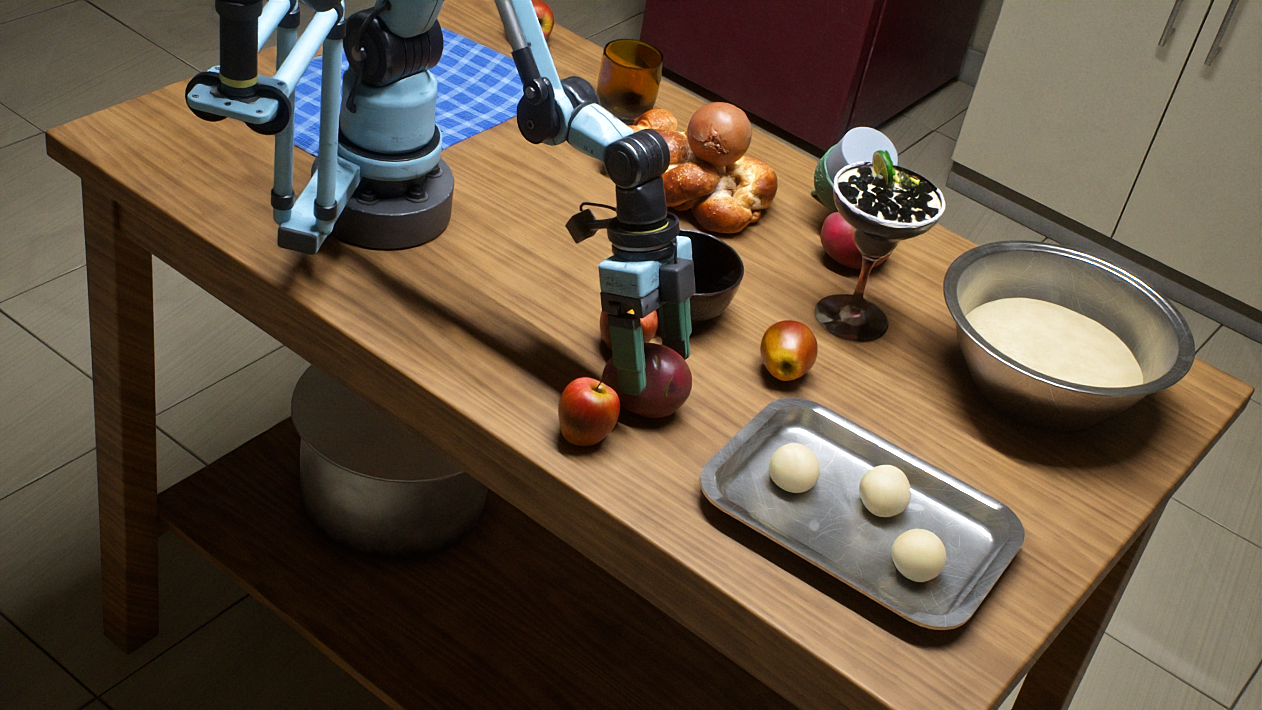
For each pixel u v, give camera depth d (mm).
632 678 2150
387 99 1711
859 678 1408
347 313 1692
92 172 1841
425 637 2151
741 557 1500
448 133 1995
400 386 1645
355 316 1690
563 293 1777
